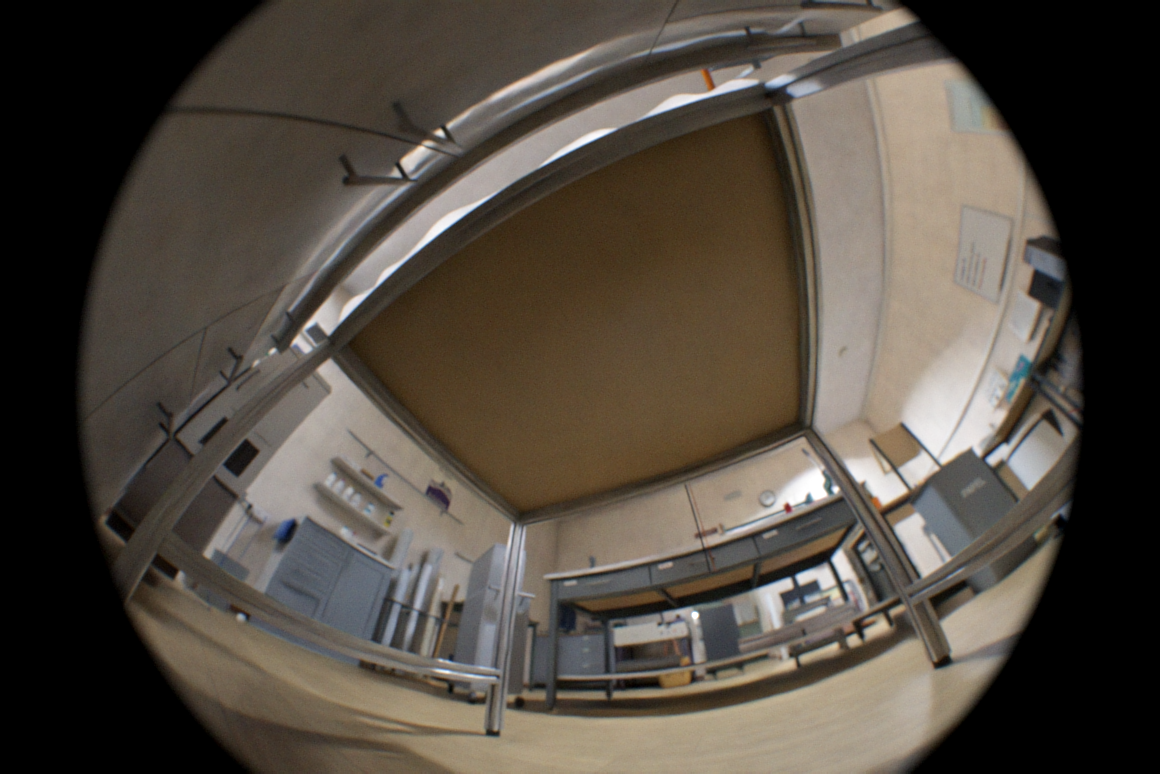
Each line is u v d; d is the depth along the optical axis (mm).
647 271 599
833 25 178
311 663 732
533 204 514
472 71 202
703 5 167
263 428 849
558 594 1698
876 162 1790
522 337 698
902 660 370
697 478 977
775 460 4648
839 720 247
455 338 696
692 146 435
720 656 2305
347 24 68
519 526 1149
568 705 1346
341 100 134
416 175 403
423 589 2142
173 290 129
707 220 524
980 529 494
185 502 218
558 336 697
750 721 468
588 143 409
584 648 3218
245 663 301
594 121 1981
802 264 533
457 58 169
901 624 821
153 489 349
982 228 967
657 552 4494
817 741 209
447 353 722
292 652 754
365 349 707
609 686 1706
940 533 708
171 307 140
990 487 540
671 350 719
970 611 324
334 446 2238
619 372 761
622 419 862
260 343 524
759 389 794
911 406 2783
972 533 517
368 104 163
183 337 195
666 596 1707
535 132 440
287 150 139
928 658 228
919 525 2414
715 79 1642
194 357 255
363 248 539
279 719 169
